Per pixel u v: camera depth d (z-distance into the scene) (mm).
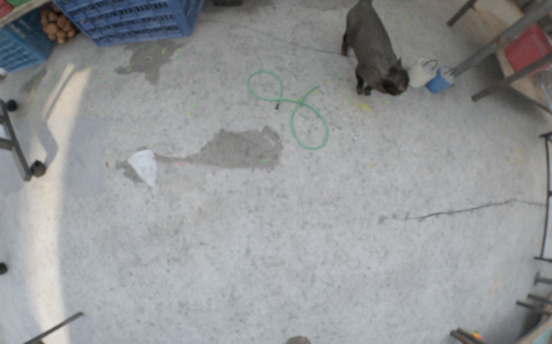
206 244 689
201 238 692
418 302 649
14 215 674
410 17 886
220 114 766
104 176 721
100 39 774
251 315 648
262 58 808
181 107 770
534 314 575
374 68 588
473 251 680
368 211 713
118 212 699
